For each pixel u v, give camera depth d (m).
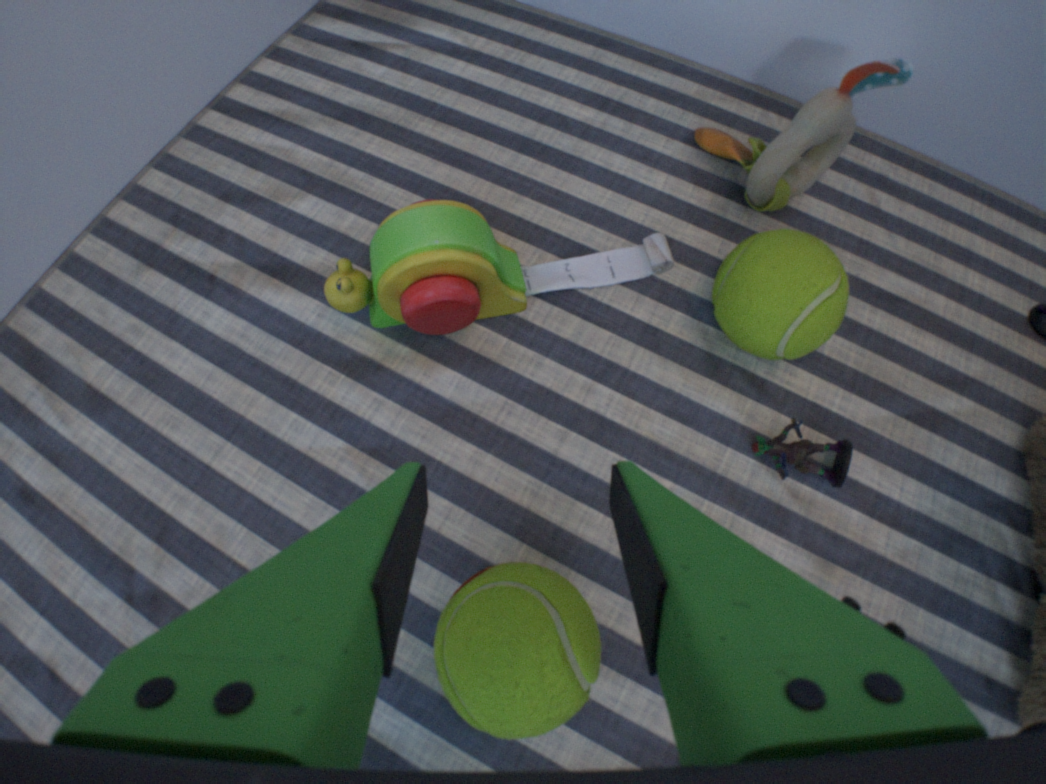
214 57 0.380
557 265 0.331
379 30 0.424
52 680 0.248
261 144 0.378
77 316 0.327
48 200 0.321
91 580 0.267
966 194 0.359
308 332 0.320
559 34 0.419
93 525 0.278
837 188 0.360
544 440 0.295
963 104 0.330
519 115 0.385
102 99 0.323
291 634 0.072
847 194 0.358
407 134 0.379
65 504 0.282
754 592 0.081
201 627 0.073
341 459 0.291
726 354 0.313
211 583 0.267
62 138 0.311
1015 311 0.323
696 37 0.389
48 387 0.308
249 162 0.372
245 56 0.404
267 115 0.389
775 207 0.340
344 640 0.074
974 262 0.337
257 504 0.282
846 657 0.067
